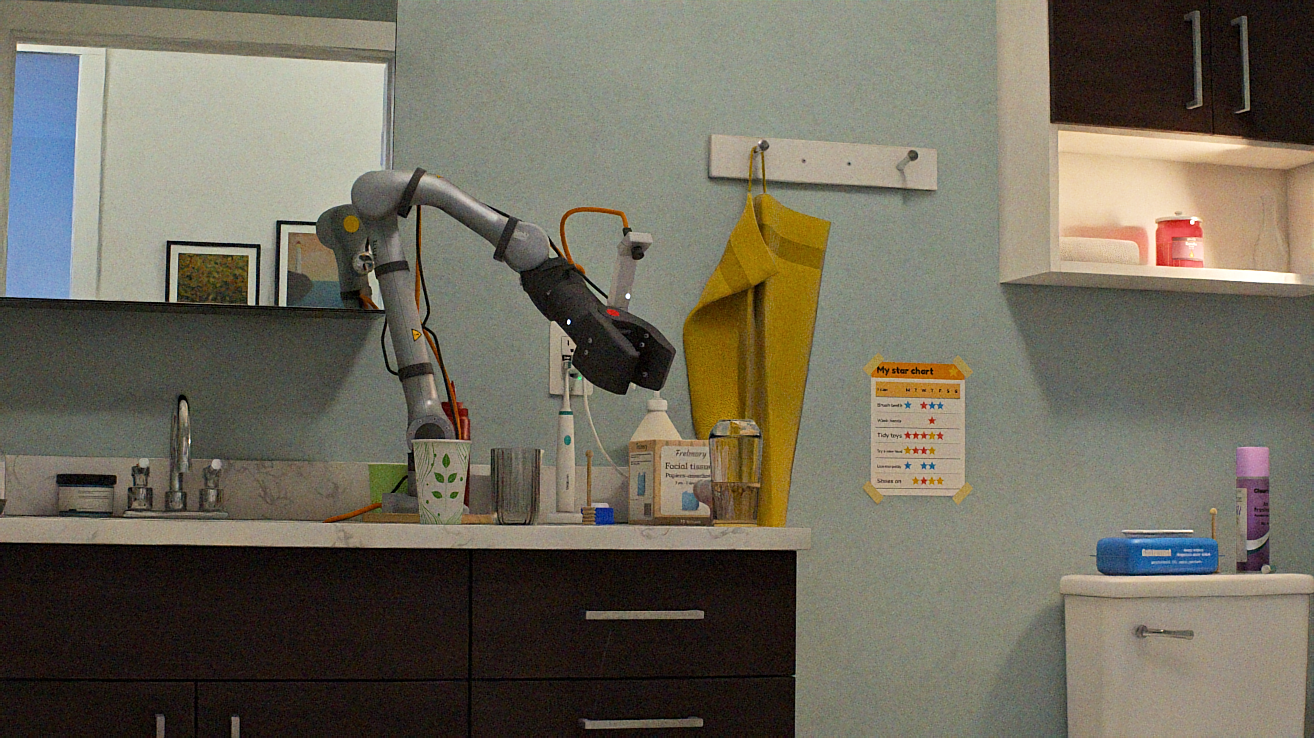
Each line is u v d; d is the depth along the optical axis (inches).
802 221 135.07
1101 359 141.43
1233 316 144.69
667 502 120.15
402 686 104.92
